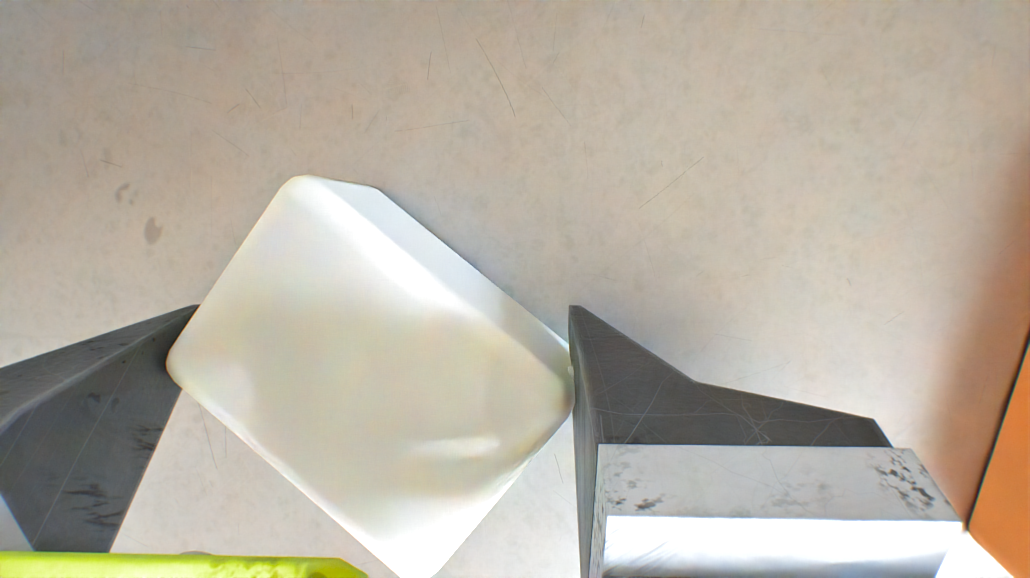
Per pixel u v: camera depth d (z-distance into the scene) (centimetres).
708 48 14.1
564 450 15.5
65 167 17.0
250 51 15.8
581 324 12.7
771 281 14.3
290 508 16.8
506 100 14.9
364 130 15.5
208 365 12.4
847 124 13.7
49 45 16.7
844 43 13.6
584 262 15.0
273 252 11.9
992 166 13.4
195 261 16.6
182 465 17.3
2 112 17.2
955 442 14.0
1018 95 13.2
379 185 15.6
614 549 7.3
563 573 15.8
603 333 12.1
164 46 16.2
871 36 13.5
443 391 11.6
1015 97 13.2
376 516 12.1
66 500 10.1
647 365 10.6
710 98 14.2
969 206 13.5
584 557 9.9
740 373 14.6
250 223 16.3
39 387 10.0
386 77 15.3
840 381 14.3
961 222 13.6
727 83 14.1
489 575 16.1
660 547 7.3
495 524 15.9
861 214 13.9
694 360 14.8
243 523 17.1
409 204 15.5
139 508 17.6
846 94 13.7
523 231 15.1
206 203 16.4
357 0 15.3
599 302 15.0
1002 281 13.5
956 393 13.9
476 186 15.2
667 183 14.5
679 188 14.4
